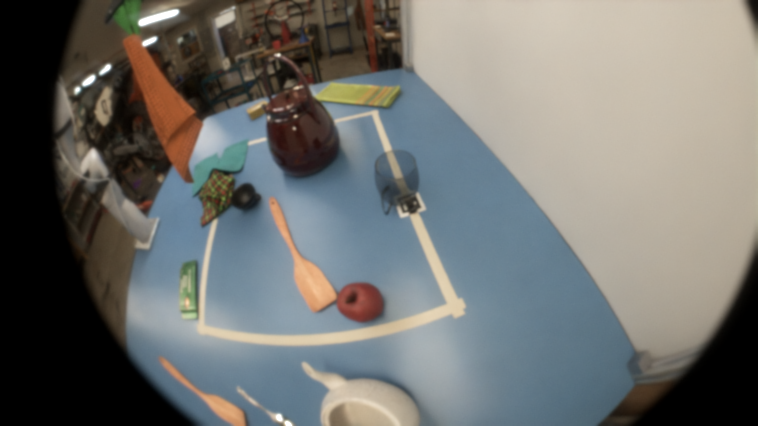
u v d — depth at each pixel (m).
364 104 0.747
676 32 0.075
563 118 0.300
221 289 0.216
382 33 1.841
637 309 0.115
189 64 3.311
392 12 3.957
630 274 0.157
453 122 0.659
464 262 0.316
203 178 0.444
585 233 0.268
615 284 0.181
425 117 0.685
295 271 0.284
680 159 0.102
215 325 0.149
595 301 0.198
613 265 0.196
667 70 0.105
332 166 0.511
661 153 0.132
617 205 0.205
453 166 0.506
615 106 0.197
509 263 0.303
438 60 0.735
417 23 0.832
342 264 0.313
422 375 0.161
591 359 0.108
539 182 0.386
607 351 0.104
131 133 0.544
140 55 0.116
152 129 0.740
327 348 0.187
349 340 0.204
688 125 0.087
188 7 1.945
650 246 0.133
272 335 0.181
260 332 0.178
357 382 0.127
